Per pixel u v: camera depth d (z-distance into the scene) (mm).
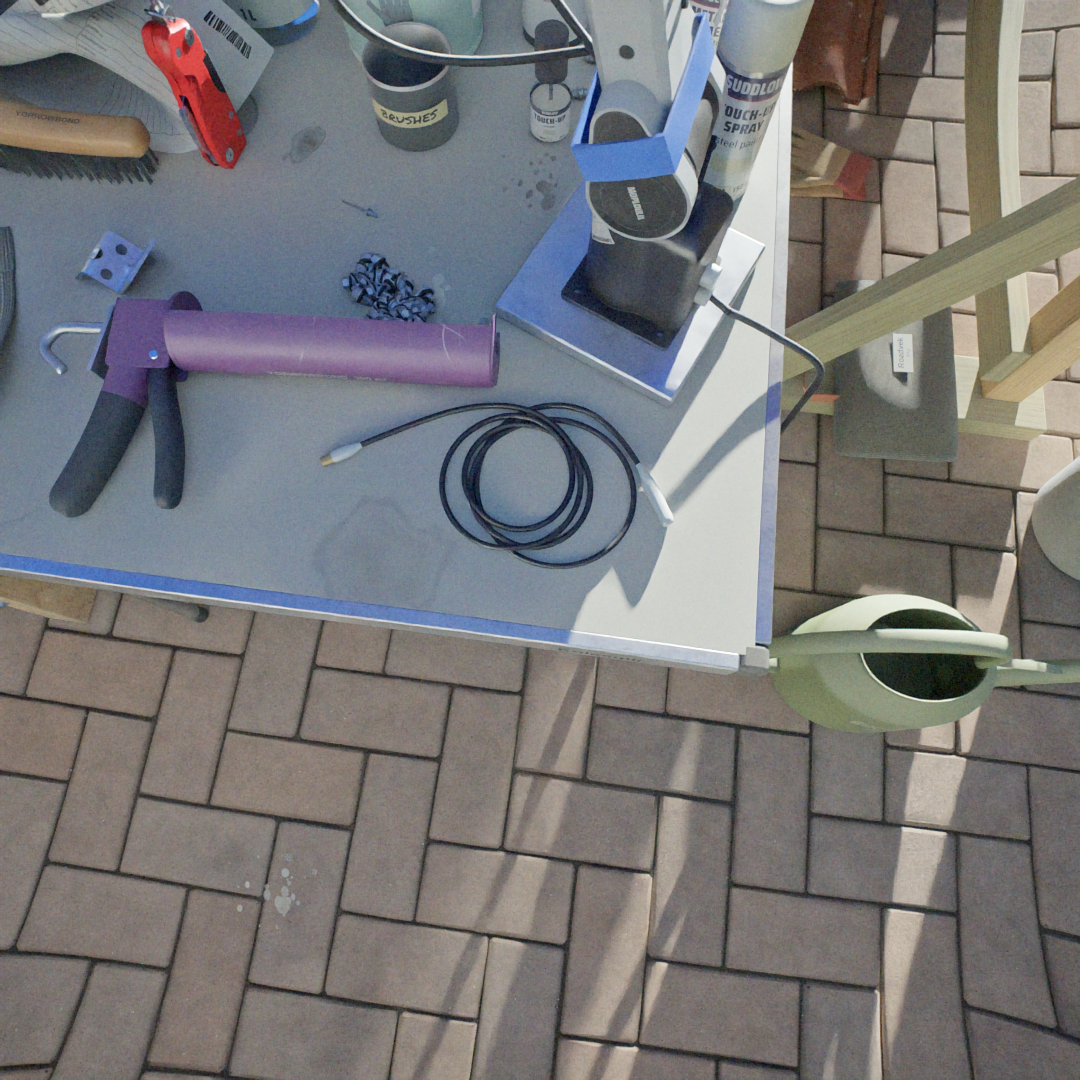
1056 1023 1026
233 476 511
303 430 521
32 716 1145
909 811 1101
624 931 1056
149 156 592
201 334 485
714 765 1121
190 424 522
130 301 502
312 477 510
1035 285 1367
